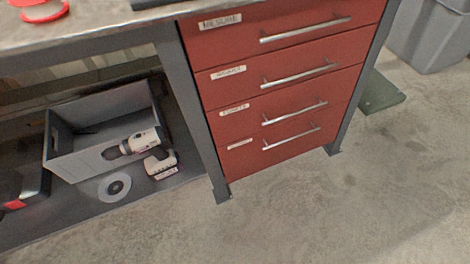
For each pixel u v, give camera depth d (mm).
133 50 1377
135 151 818
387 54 1824
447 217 1092
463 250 1010
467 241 1032
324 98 883
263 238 1036
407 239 1036
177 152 1073
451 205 1126
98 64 1352
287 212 1104
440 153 1297
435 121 1431
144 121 1164
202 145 783
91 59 1316
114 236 1040
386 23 729
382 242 1028
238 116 753
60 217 901
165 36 482
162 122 1044
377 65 1745
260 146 938
